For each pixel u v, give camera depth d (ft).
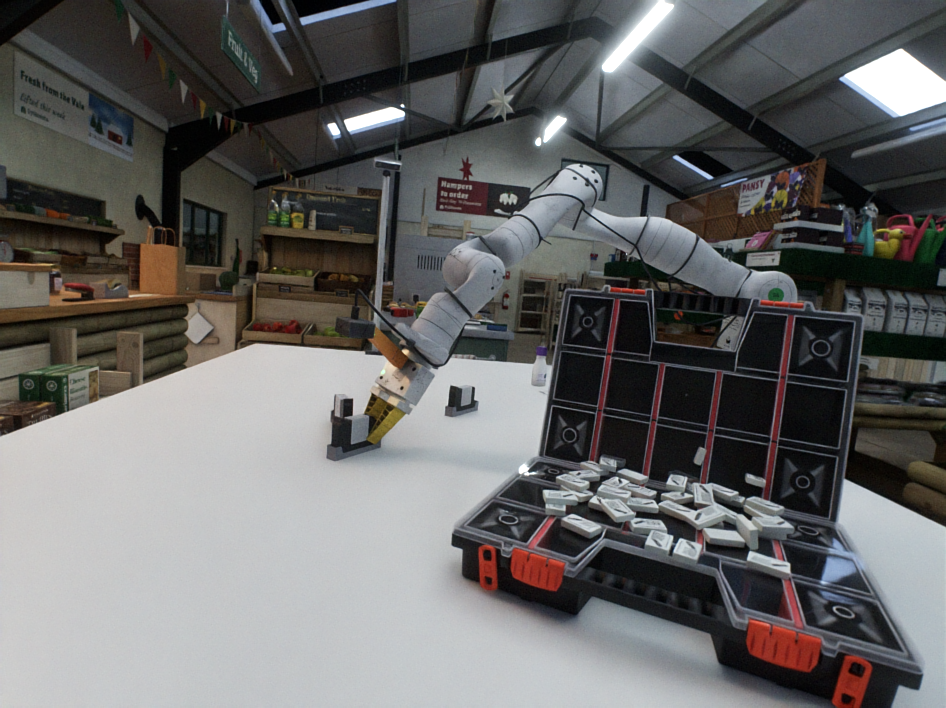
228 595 1.327
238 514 1.769
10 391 4.175
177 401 3.108
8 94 14.894
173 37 18.014
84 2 14.904
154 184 23.932
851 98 23.428
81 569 1.368
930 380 18.333
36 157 16.282
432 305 2.633
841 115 24.855
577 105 37.246
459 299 2.612
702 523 1.570
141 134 22.433
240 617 1.247
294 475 2.155
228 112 24.631
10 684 0.975
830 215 8.920
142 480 1.962
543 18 25.557
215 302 11.564
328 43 21.861
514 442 2.902
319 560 1.534
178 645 1.132
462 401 3.406
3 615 1.160
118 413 2.762
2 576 1.299
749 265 9.932
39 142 16.353
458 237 15.262
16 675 0.998
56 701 0.950
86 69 18.122
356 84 25.243
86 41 16.731
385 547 1.645
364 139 37.182
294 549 1.581
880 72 21.502
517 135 40.367
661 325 22.945
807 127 27.038
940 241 9.199
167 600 1.281
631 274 15.829
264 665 1.101
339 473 2.222
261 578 1.415
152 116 22.770
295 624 1.242
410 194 40.043
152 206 23.918
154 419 2.720
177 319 7.623
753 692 1.142
